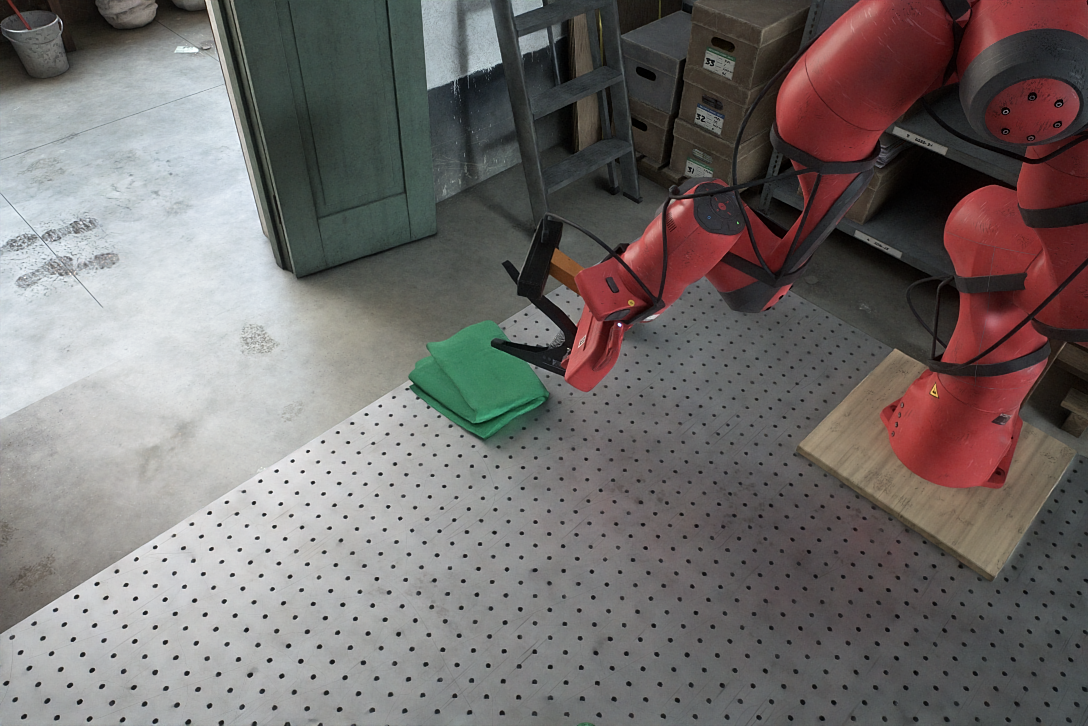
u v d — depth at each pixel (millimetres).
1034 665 935
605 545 1030
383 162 2439
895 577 1018
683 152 2844
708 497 1090
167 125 3190
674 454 1141
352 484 1083
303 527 1037
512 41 2326
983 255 922
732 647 938
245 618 940
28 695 865
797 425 1189
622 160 2867
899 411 1142
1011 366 958
